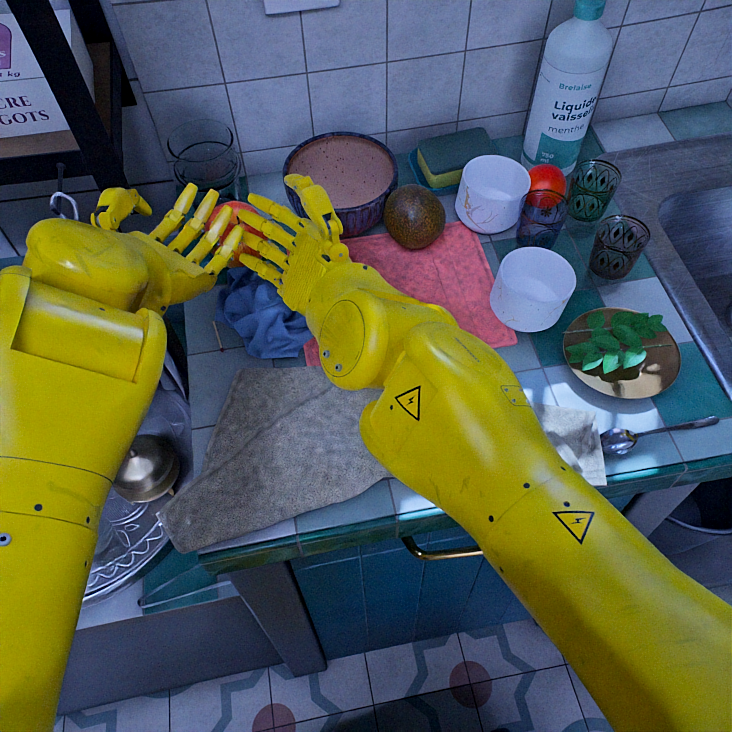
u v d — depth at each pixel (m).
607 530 0.374
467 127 0.946
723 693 0.312
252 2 0.753
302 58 0.816
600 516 0.381
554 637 0.375
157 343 0.414
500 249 0.859
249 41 0.787
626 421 0.722
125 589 0.932
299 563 0.819
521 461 0.406
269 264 0.691
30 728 0.320
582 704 1.354
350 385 0.498
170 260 0.595
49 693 0.334
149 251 0.520
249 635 1.153
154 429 1.063
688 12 0.874
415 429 0.445
